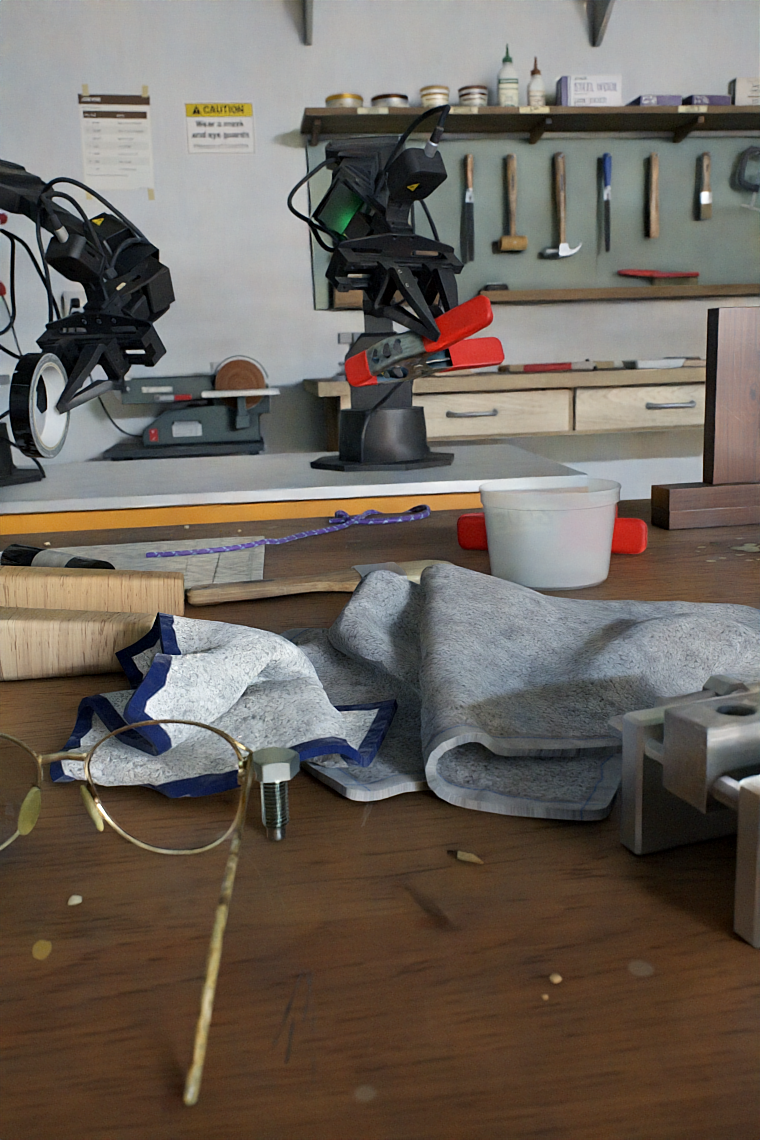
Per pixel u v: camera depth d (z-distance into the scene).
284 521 1.107
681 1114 0.229
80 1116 0.235
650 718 0.338
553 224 3.285
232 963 0.293
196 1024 0.242
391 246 0.986
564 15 3.180
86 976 0.289
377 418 1.402
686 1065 0.244
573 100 3.074
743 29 3.263
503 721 0.421
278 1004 0.273
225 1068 0.249
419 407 1.436
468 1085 0.240
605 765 0.412
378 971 0.286
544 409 2.768
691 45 3.251
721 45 3.264
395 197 0.964
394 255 0.998
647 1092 0.236
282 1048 0.256
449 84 3.174
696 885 0.326
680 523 0.966
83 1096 0.241
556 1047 0.252
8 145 3.038
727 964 0.284
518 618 0.522
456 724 0.403
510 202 3.200
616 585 0.747
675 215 3.333
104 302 1.047
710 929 0.301
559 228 3.239
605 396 2.784
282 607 0.718
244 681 0.457
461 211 3.237
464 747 0.425
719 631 0.512
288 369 3.283
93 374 3.204
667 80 3.263
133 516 1.223
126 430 3.252
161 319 3.198
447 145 3.190
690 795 0.311
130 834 0.362
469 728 0.400
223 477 1.373
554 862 0.344
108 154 3.080
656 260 3.355
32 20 2.980
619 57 3.228
